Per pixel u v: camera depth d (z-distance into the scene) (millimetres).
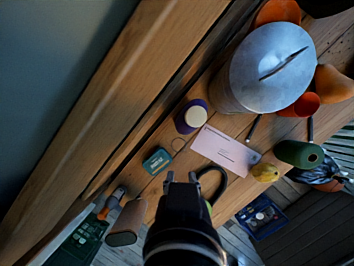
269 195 1329
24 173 118
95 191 370
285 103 201
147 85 118
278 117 352
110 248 1608
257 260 1530
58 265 1200
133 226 296
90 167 155
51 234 235
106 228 1444
